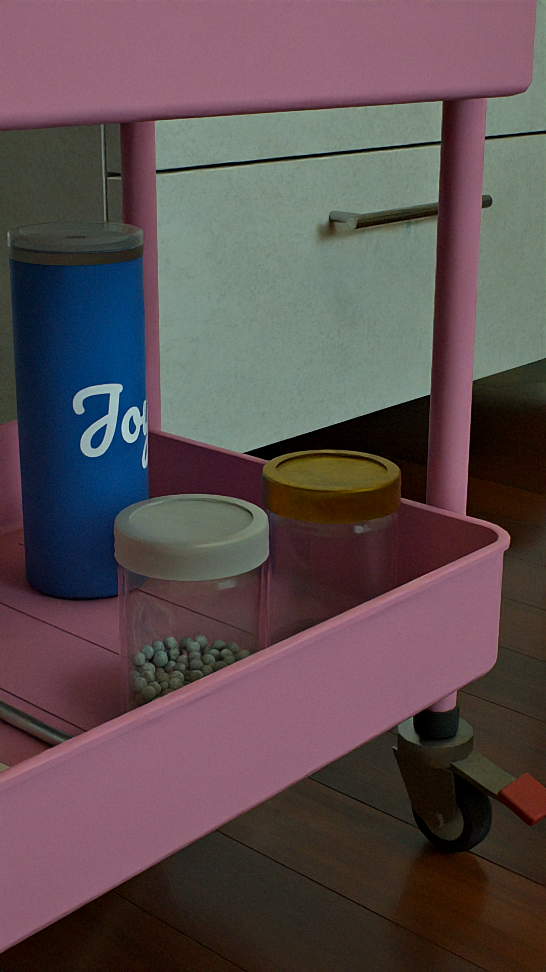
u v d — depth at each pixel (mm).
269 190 1146
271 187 1147
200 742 566
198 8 481
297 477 711
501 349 1457
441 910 765
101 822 533
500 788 782
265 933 745
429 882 790
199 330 1120
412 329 1334
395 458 1544
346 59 543
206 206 1096
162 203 1061
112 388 776
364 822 848
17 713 665
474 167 702
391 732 956
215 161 1093
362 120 1213
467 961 725
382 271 1280
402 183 1274
